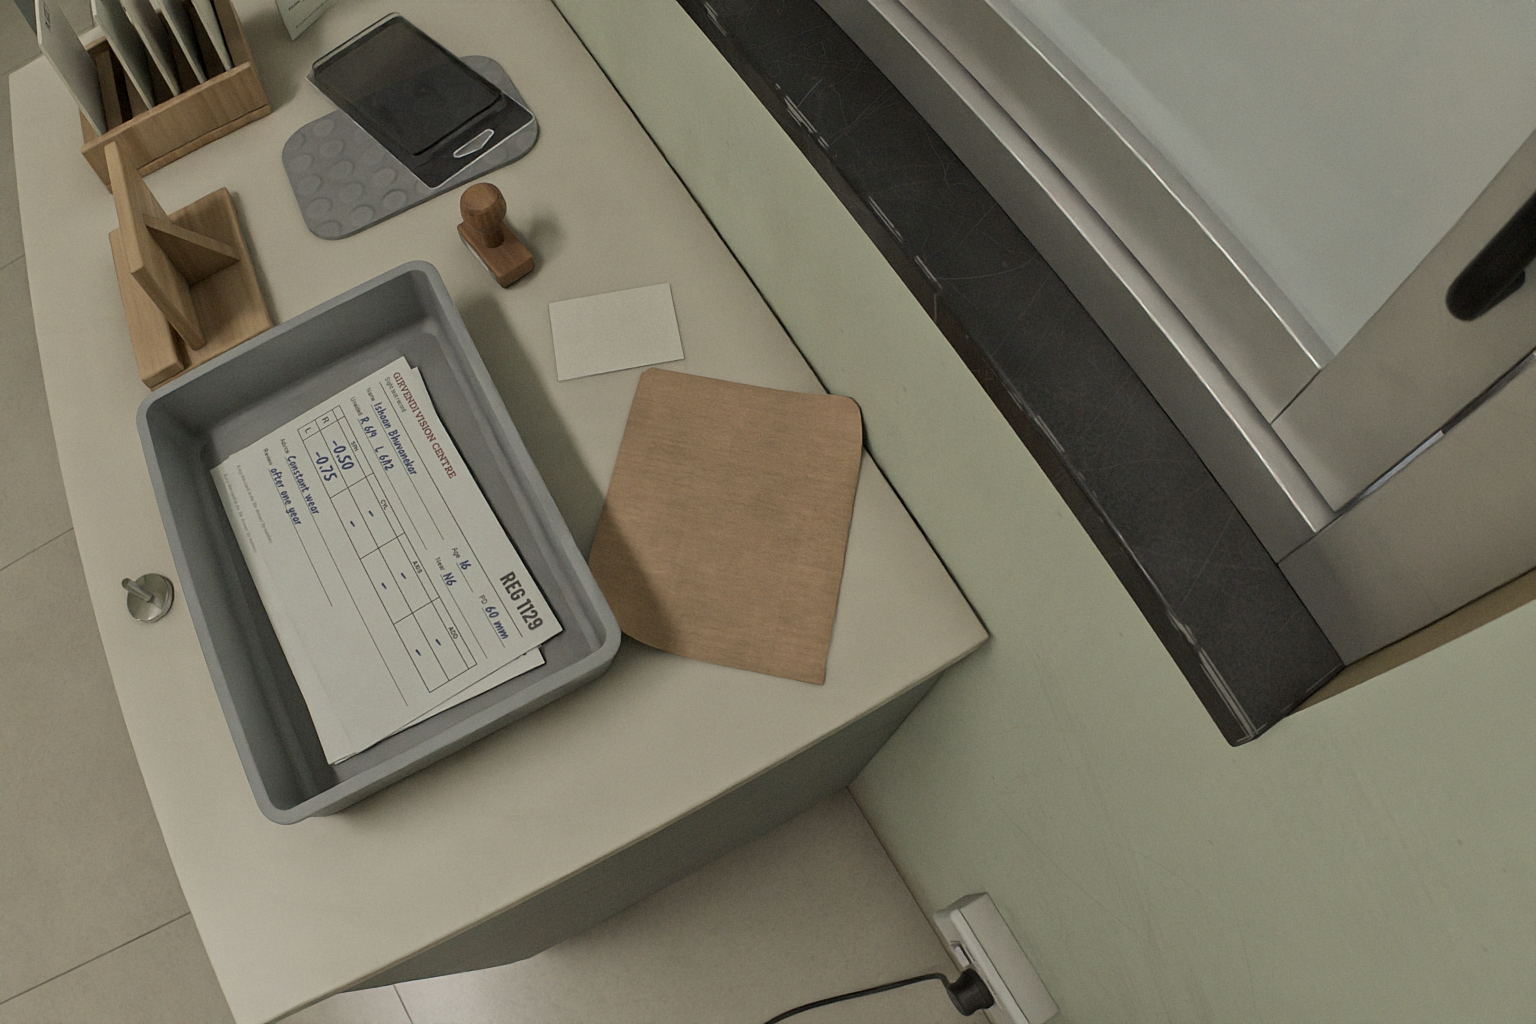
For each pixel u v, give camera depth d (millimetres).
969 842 793
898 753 874
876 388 530
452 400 578
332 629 516
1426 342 244
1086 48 327
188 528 508
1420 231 238
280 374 564
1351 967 337
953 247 387
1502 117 198
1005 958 791
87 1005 1042
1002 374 366
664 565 544
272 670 511
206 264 593
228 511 545
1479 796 241
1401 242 246
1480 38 192
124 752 1178
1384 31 217
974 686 608
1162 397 358
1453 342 235
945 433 478
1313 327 294
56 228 636
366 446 560
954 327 380
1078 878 590
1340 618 315
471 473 560
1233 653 324
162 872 1120
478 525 542
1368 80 230
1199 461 353
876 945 1124
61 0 1788
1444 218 229
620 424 578
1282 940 382
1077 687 471
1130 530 342
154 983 1063
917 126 413
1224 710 323
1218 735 367
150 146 635
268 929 460
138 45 649
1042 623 475
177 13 618
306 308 607
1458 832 254
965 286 380
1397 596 284
